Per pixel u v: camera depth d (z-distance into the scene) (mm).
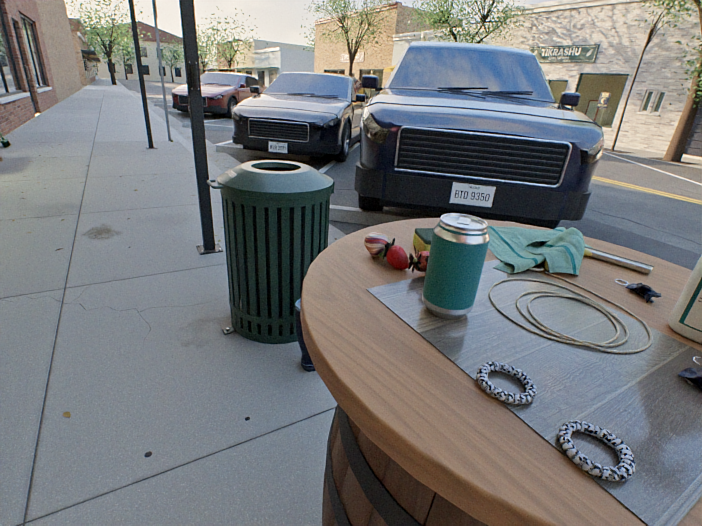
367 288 532
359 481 519
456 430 316
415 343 423
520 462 291
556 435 316
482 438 310
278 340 1867
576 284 588
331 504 626
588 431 315
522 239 761
